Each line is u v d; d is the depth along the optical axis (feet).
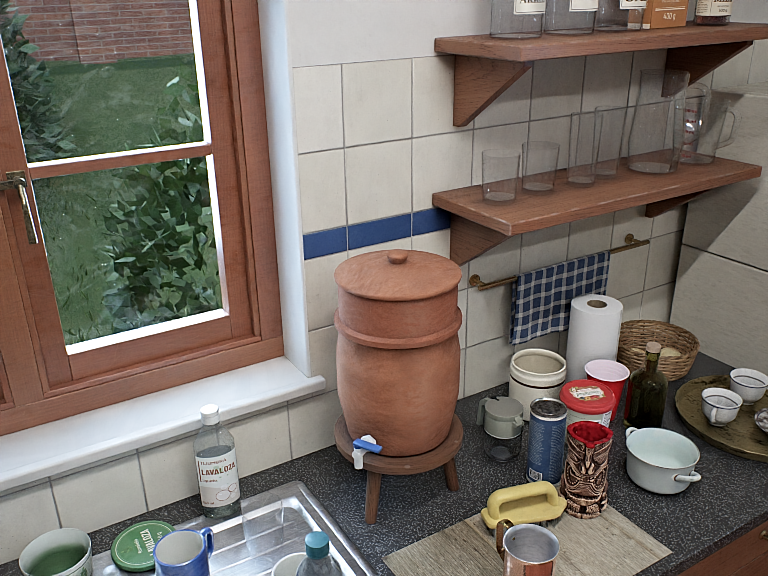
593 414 4.857
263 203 4.629
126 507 4.432
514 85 4.907
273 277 4.847
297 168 4.272
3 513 4.037
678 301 6.472
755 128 5.513
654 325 6.279
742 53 6.048
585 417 4.888
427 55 4.475
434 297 3.829
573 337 5.499
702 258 6.162
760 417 5.206
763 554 4.784
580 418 4.907
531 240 5.486
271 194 4.637
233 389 4.699
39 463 4.008
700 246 6.153
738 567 4.640
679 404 5.502
